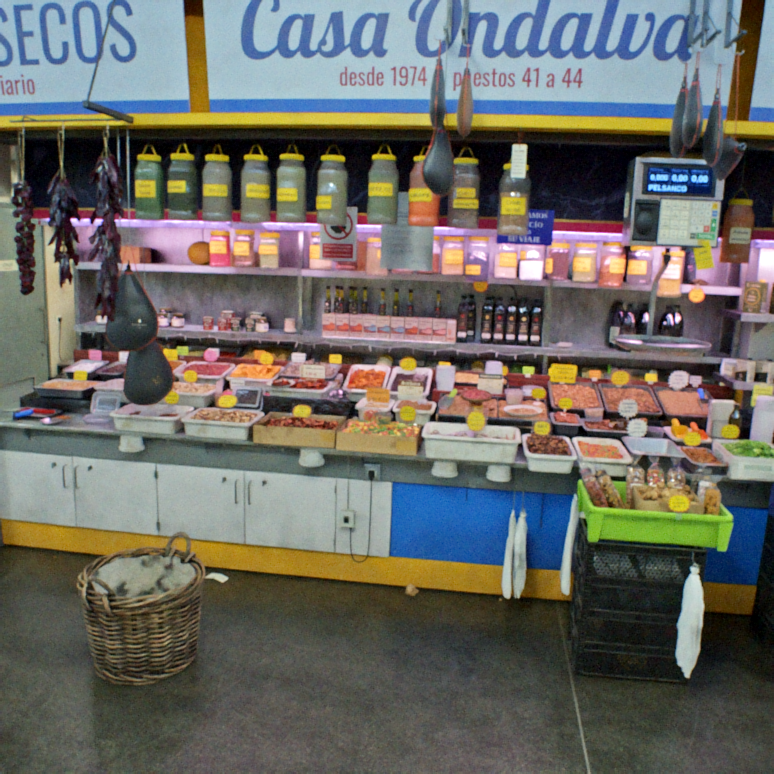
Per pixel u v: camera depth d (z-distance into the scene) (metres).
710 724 2.790
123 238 5.018
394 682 3.038
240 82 3.185
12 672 2.973
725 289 4.224
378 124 3.166
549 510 3.707
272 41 3.103
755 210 3.641
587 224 3.775
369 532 3.793
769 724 2.788
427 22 2.988
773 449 3.478
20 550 4.170
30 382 6.262
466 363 4.757
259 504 3.911
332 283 4.870
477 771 2.512
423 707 2.873
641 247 4.003
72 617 3.450
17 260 3.319
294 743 2.629
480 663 3.201
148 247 4.893
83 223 4.340
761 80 2.877
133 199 4.098
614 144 3.216
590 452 3.514
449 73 3.048
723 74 2.892
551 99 3.027
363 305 4.668
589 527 2.990
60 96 3.321
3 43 3.266
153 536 4.063
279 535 3.929
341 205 3.387
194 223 4.242
